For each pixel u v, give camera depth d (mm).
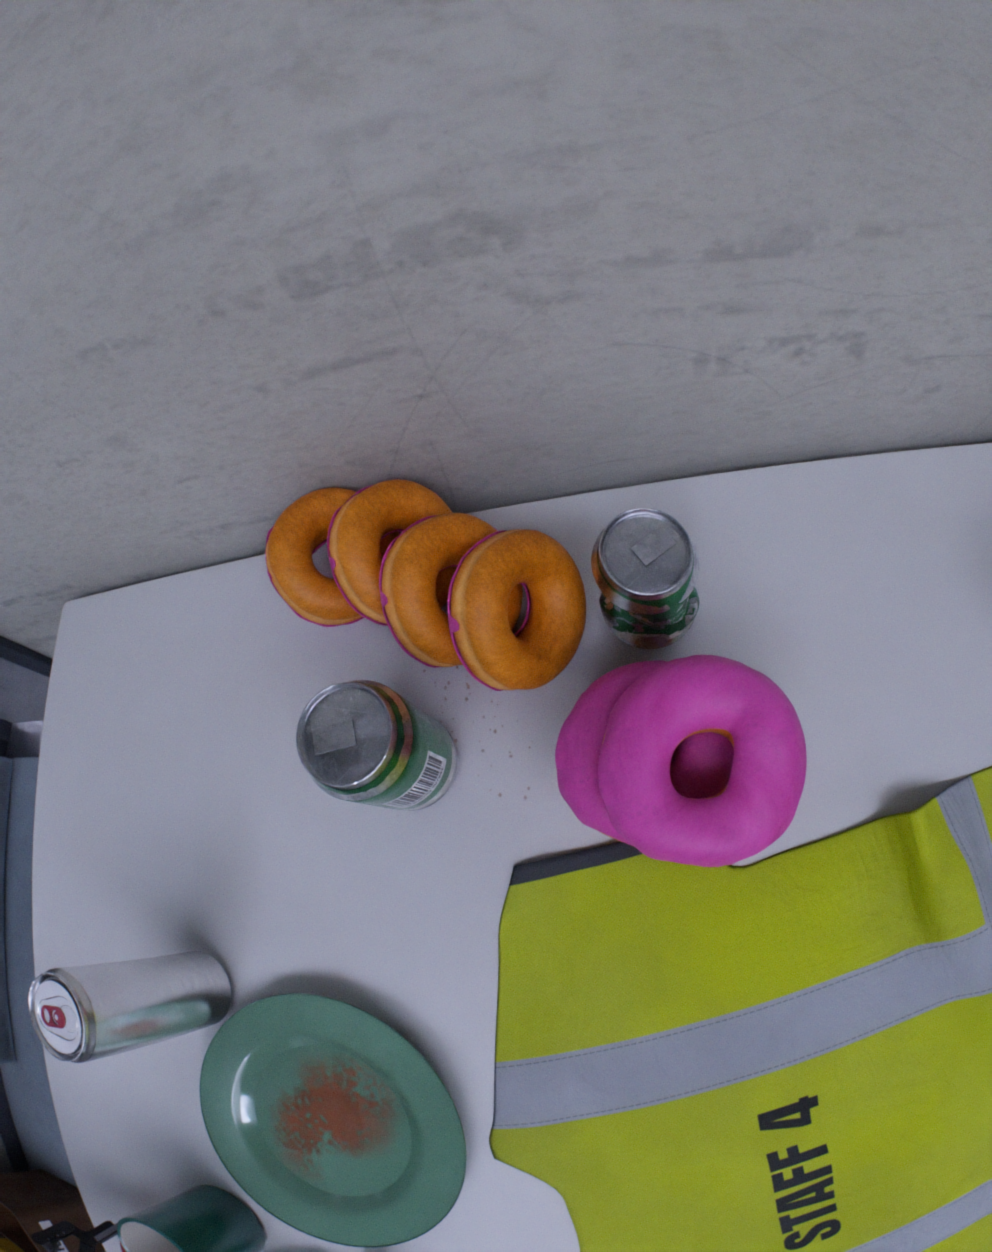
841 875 317
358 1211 266
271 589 468
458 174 222
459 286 281
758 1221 236
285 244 242
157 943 370
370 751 286
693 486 438
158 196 201
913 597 376
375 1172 284
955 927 271
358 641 436
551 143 211
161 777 422
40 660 659
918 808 300
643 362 344
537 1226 260
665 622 350
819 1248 214
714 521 424
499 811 373
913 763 336
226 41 144
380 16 150
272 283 261
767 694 262
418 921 354
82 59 126
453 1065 314
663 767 263
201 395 323
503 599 340
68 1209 678
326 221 235
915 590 377
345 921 360
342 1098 308
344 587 380
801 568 399
